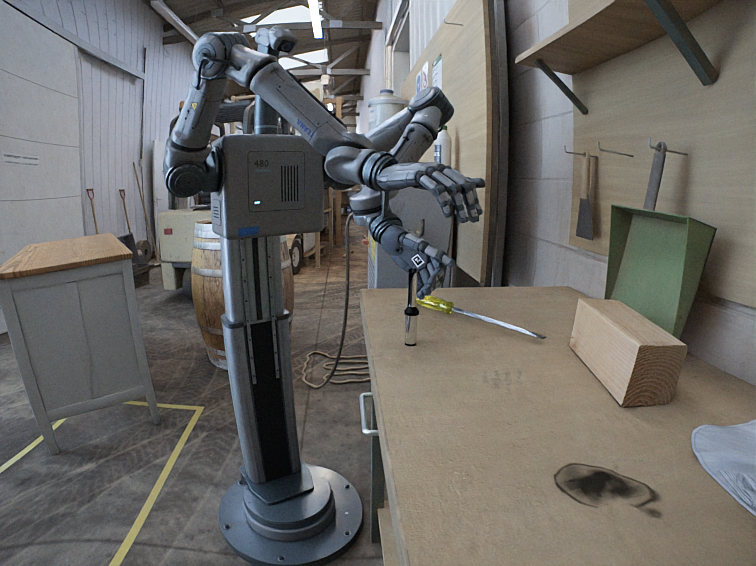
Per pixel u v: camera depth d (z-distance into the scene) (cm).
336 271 526.1
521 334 69.0
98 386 151.7
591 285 93.0
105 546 101.4
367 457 165.1
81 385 145.9
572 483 31.0
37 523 107.8
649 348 40.2
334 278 487.9
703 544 23.1
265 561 101.5
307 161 91.4
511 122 137.3
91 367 148.4
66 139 342.6
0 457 136.1
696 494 27.2
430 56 179.5
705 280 52.1
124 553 99.7
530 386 50.3
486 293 95.8
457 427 41.9
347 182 67.5
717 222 49.2
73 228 372.0
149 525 112.6
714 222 49.8
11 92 274.1
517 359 58.8
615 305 56.3
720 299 50.8
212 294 224.0
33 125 295.4
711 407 39.9
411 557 24.7
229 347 111.7
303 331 313.5
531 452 36.6
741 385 44.7
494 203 120.1
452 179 53.8
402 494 31.8
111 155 461.4
